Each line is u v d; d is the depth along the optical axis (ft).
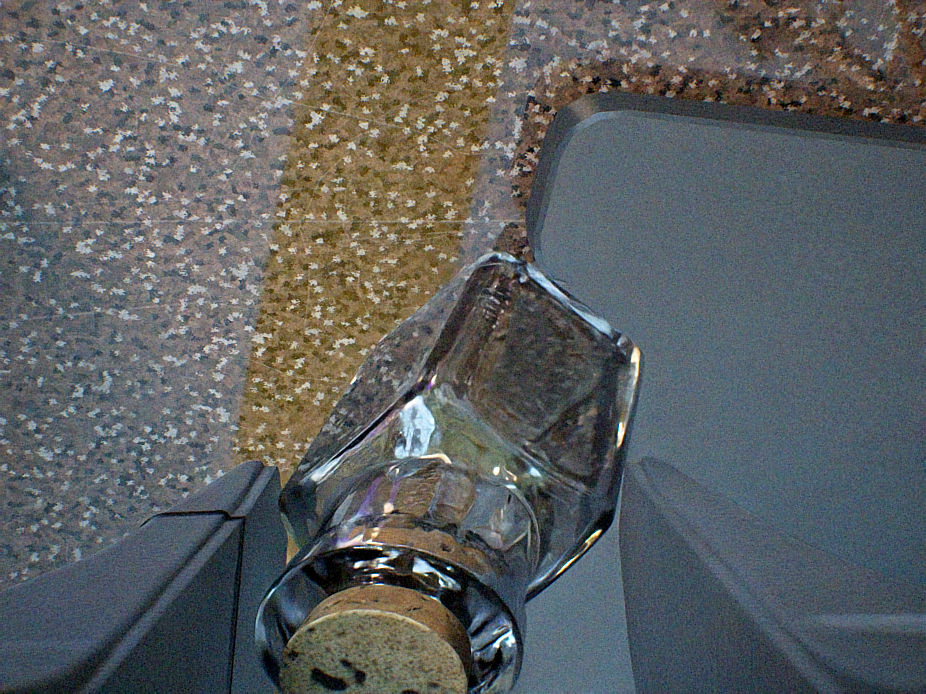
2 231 1.318
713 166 1.258
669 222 1.276
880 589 0.347
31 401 1.385
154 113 1.284
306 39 1.267
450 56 1.281
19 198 1.307
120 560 0.378
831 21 1.290
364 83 1.285
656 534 0.442
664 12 1.277
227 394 1.395
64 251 1.329
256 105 1.287
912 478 1.394
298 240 1.338
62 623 0.326
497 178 1.327
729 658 0.358
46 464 1.412
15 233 1.319
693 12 1.279
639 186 1.261
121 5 1.246
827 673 0.295
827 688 0.287
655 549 0.445
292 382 1.394
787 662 0.307
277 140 1.300
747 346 1.328
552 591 1.419
